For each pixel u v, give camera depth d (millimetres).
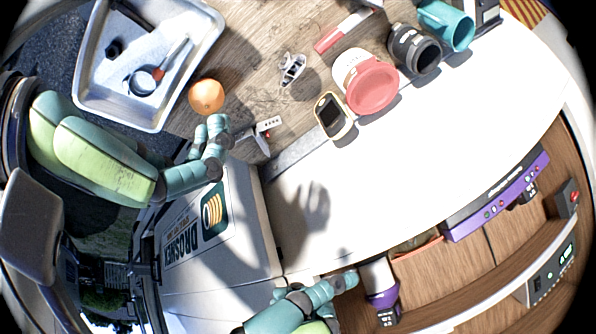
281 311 98
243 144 427
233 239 467
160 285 789
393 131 332
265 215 450
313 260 370
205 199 613
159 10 146
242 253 433
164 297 741
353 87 261
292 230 423
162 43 187
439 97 279
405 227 278
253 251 412
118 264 4521
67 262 1313
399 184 304
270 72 294
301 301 108
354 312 425
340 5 212
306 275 370
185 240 656
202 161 106
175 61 219
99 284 3275
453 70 261
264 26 222
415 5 207
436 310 348
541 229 190
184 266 625
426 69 263
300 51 273
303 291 119
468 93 237
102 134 56
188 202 709
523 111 148
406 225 278
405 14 226
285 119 399
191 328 531
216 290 466
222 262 475
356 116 380
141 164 73
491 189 238
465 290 336
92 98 180
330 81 341
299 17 221
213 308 463
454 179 240
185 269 615
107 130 88
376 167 339
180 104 288
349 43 275
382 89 287
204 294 501
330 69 317
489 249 346
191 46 210
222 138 119
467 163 228
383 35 266
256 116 369
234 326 393
